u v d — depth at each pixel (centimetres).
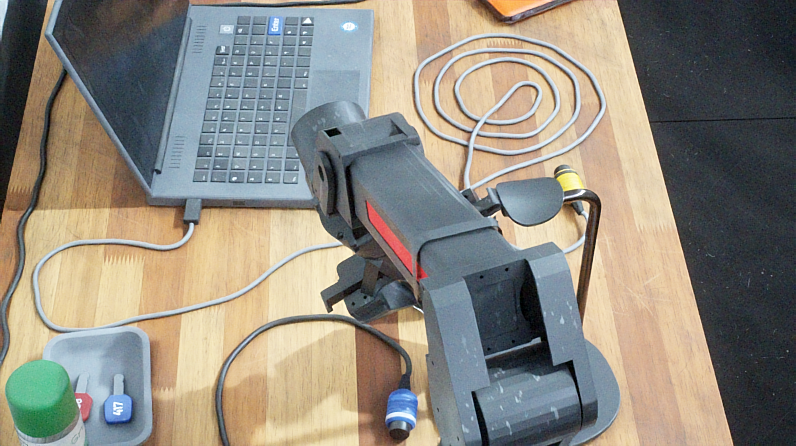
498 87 156.1
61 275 135.9
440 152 148.5
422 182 89.9
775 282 247.1
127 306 133.1
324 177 97.8
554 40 162.1
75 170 146.3
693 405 125.1
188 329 131.1
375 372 127.6
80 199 143.3
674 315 132.6
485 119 151.1
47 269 136.4
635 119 152.4
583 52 160.5
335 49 158.2
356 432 122.9
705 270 249.1
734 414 226.8
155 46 150.1
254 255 137.8
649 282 135.5
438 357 78.5
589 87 156.1
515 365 79.7
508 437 78.4
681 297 134.2
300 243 139.0
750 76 287.2
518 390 78.6
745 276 248.1
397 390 123.7
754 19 300.7
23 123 151.5
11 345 129.7
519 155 148.2
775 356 235.3
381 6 166.5
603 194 144.1
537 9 164.4
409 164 92.5
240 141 147.0
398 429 121.0
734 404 228.2
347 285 114.2
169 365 128.1
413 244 83.4
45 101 154.1
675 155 270.3
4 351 128.5
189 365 128.1
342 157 94.0
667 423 123.7
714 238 254.6
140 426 122.6
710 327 239.7
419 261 83.2
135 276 135.8
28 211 141.2
